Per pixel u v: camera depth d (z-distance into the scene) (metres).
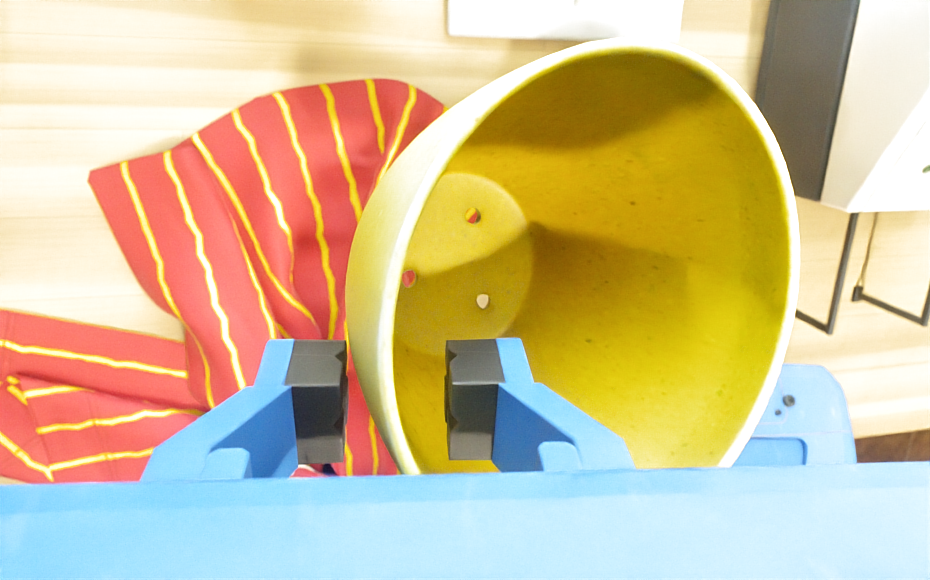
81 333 0.442
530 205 0.191
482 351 0.130
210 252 0.427
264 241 0.431
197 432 0.104
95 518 0.079
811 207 0.552
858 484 0.090
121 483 0.085
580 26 0.449
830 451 0.340
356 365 0.125
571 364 0.187
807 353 0.600
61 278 0.430
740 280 0.163
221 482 0.086
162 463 0.098
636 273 0.182
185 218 0.422
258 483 0.086
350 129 0.442
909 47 0.376
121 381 0.458
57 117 0.402
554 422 0.111
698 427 0.162
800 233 0.558
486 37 0.447
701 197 0.162
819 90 0.440
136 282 0.442
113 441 0.456
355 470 0.463
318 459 0.126
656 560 0.078
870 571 0.078
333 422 0.122
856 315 0.600
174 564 0.074
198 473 0.097
